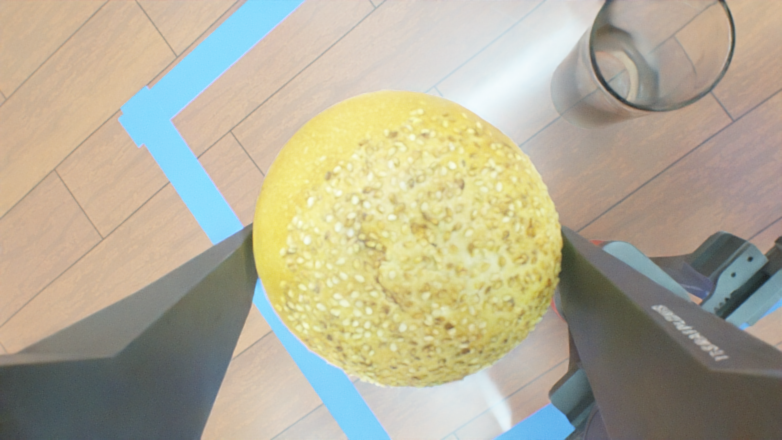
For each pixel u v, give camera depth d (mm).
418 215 98
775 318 382
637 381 89
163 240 454
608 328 98
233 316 112
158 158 448
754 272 265
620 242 223
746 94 373
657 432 84
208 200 444
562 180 398
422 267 99
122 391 76
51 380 63
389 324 101
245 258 116
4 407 56
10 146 471
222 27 430
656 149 386
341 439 444
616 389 96
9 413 57
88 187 462
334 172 101
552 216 112
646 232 391
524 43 394
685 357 75
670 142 384
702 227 385
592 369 106
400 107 106
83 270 469
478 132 106
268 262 110
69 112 458
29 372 59
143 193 454
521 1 392
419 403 430
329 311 104
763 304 263
